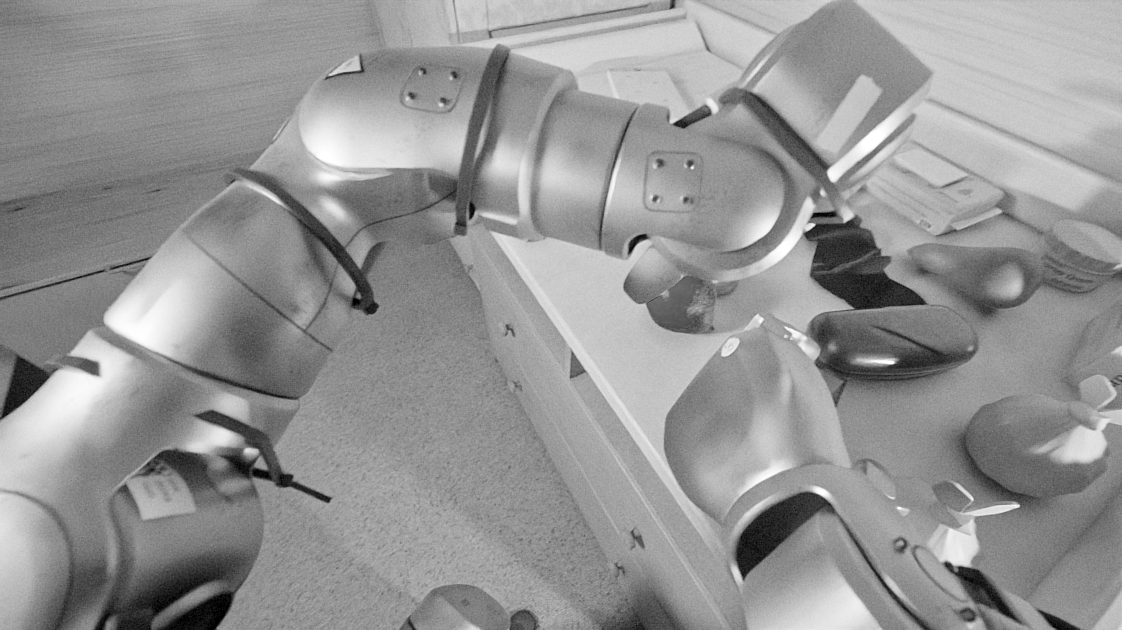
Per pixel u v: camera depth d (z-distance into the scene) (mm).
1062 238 513
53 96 1229
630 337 466
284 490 1222
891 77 130
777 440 167
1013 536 348
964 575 141
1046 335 482
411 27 1086
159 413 134
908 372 415
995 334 481
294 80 1478
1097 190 538
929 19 651
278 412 161
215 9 1272
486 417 1380
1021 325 491
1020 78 591
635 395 421
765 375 188
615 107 156
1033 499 367
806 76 134
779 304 502
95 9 1161
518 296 918
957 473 380
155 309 140
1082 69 542
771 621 127
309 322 161
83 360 133
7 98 1190
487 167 155
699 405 217
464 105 156
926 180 596
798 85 136
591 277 522
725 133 148
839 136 135
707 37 953
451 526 1174
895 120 132
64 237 1204
